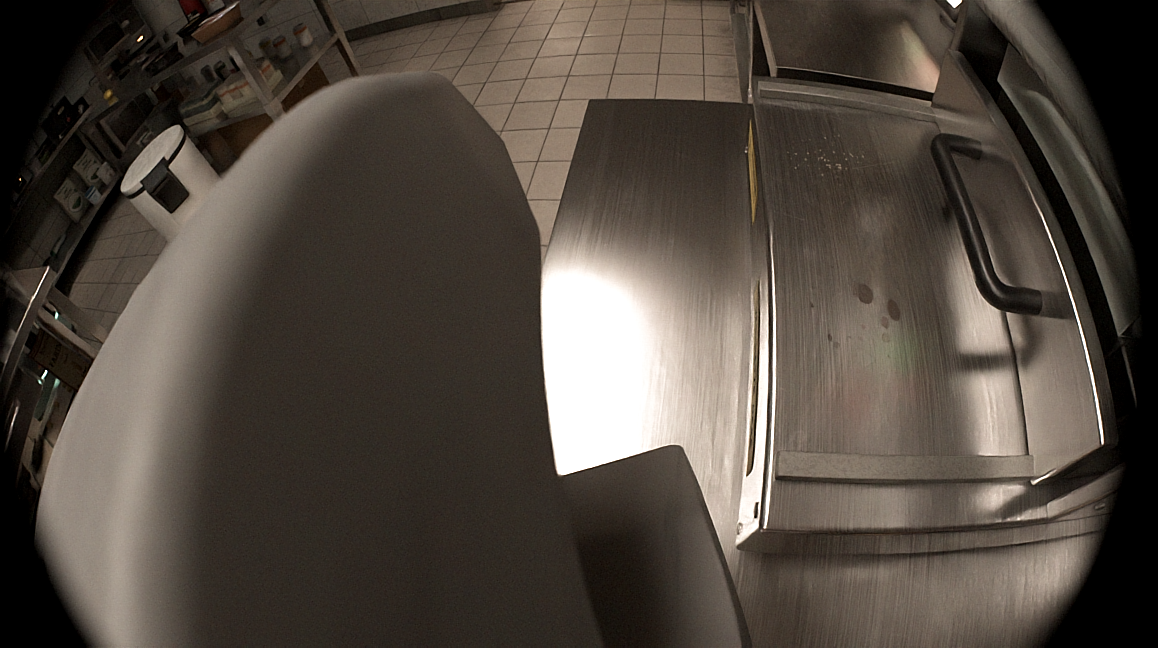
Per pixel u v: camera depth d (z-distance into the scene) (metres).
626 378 0.358
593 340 0.378
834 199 0.280
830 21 0.600
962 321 0.224
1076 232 0.178
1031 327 0.186
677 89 1.931
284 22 2.784
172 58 1.404
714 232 0.407
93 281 2.345
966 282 0.234
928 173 0.278
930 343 0.223
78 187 2.697
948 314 0.228
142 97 3.167
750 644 0.068
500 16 2.618
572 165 0.476
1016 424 0.188
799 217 0.278
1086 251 0.169
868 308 0.241
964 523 0.175
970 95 0.233
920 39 0.560
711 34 2.143
